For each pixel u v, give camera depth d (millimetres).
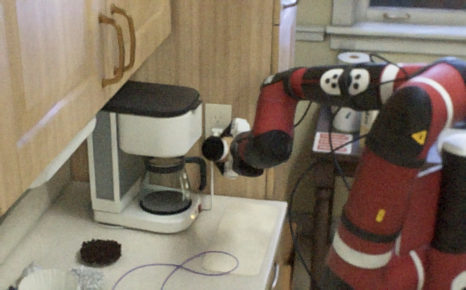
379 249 1407
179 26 2019
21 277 1834
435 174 1463
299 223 3770
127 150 1932
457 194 1459
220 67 2036
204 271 1840
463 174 1439
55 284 1671
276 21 1950
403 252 1491
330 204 3605
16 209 1937
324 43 3398
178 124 1874
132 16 1687
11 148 1158
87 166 2265
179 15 2007
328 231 3668
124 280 1813
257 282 1794
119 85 1639
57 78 1309
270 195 2152
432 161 2747
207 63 2041
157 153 1902
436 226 1512
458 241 1498
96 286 1755
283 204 2132
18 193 1197
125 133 1912
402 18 3319
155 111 1859
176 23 2018
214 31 2001
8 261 1899
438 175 1468
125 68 1586
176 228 1986
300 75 1620
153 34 1860
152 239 1978
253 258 1880
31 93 1213
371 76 1488
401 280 1524
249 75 2025
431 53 3283
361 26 3325
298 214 3757
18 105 1180
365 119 2811
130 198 2069
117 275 1833
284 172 2471
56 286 1672
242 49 2001
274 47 1979
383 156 1316
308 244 3711
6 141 1140
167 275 1828
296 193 3726
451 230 1491
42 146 1271
